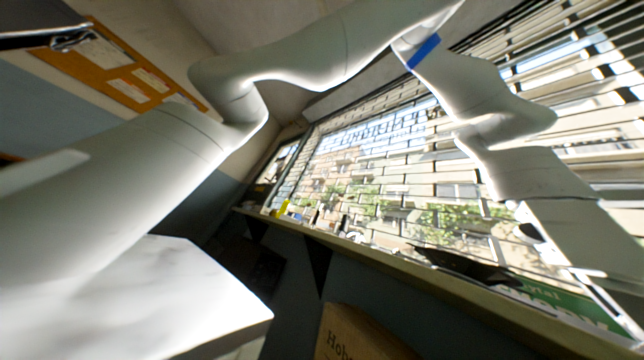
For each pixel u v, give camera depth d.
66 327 0.117
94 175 0.157
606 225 0.235
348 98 1.481
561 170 0.288
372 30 0.255
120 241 0.173
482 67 0.310
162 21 2.013
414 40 0.318
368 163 0.863
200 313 0.150
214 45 2.285
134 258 0.214
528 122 0.319
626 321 0.256
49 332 0.113
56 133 1.525
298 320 0.638
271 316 0.189
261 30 1.869
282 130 3.137
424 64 0.344
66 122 1.553
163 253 0.251
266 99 2.686
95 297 0.142
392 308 0.491
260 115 0.285
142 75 1.829
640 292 0.226
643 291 0.226
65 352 0.105
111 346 0.110
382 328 0.420
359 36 0.252
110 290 0.151
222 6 1.878
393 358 0.287
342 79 0.297
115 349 0.109
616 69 0.737
